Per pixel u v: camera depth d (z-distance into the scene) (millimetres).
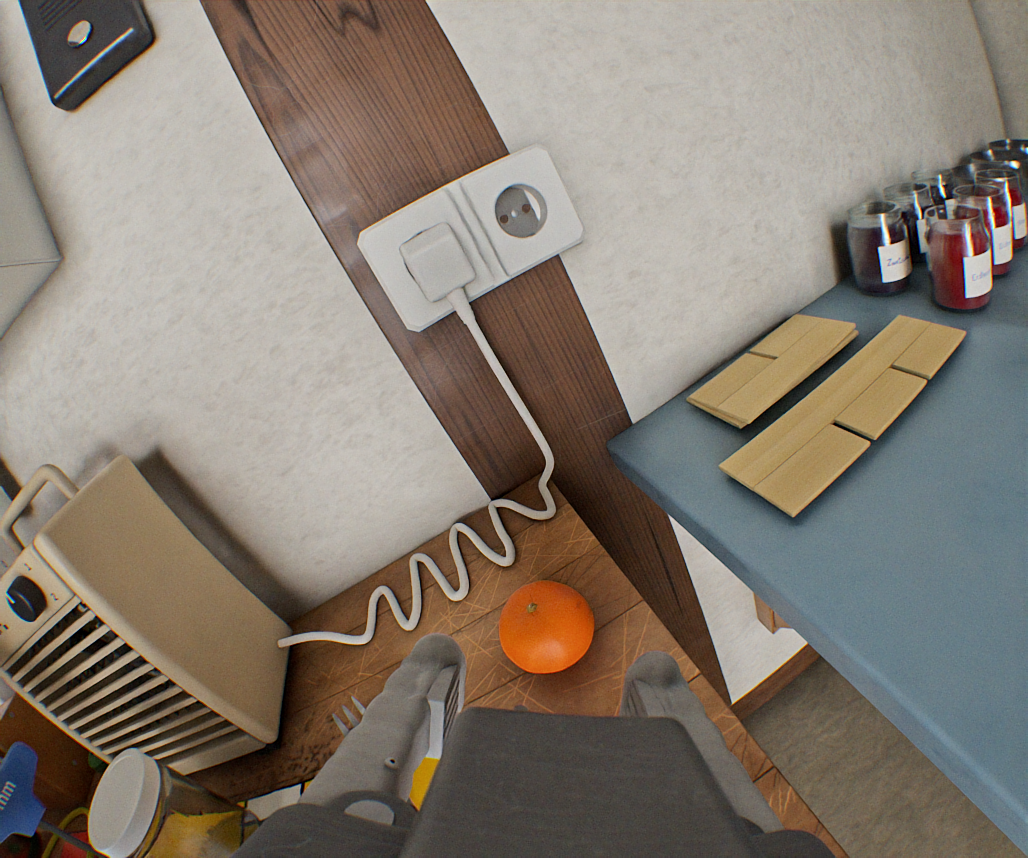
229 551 319
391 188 271
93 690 214
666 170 324
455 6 233
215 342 267
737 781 73
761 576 213
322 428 313
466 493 369
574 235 303
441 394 332
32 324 204
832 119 352
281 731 241
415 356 316
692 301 373
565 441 379
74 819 179
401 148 263
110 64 152
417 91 251
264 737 216
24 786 83
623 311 356
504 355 337
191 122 208
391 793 69
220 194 235
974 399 208
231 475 301
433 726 107
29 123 146
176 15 167
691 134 319
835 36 316
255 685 237
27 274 170
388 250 270
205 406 278
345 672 275
